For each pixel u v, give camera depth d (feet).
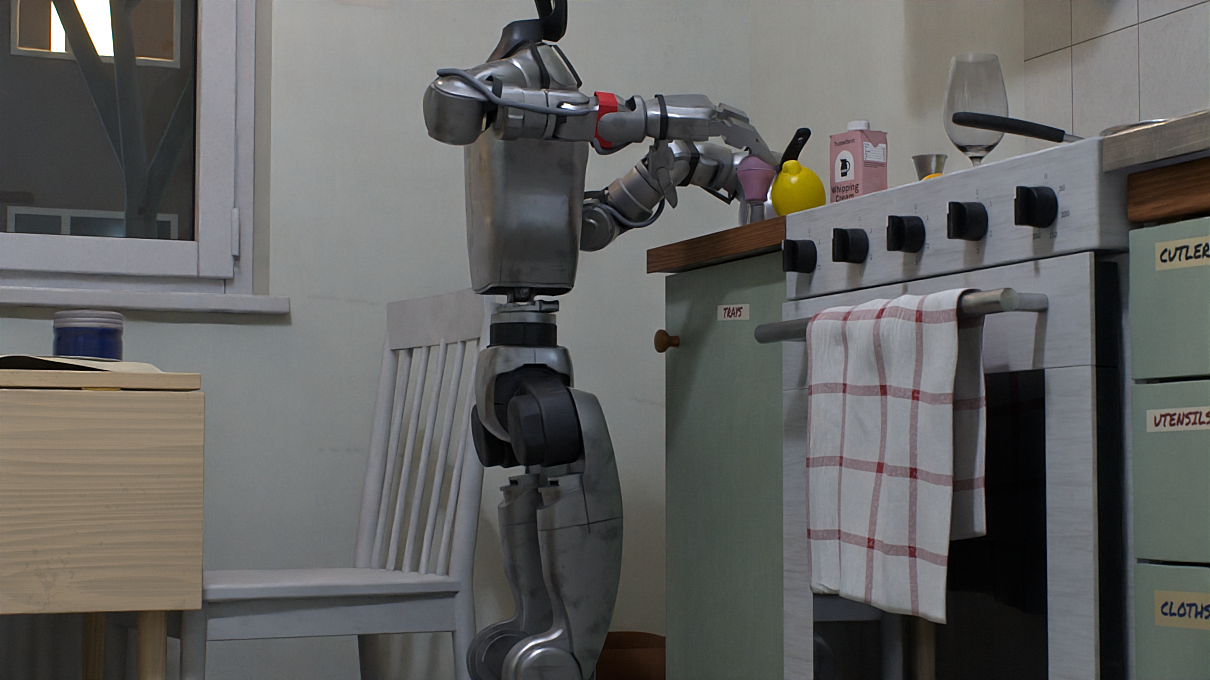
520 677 8.156
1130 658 5.933
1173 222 5.861
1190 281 5.673
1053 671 6.035
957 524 6.306
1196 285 5.649
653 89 12.266
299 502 11.295
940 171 8.653
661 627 12.094
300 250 11.375
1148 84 8.876
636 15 12.249
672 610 8.807
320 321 11.397
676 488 8.799
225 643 11.095
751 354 8.166
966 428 6.292
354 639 11.373
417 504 10.169
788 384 7.627
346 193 11.495
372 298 11.520
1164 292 5.777
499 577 11.721
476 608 11.657
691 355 8.689
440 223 11.700
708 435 8.516
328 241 11.440
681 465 8.757
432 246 11.674
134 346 10.993
